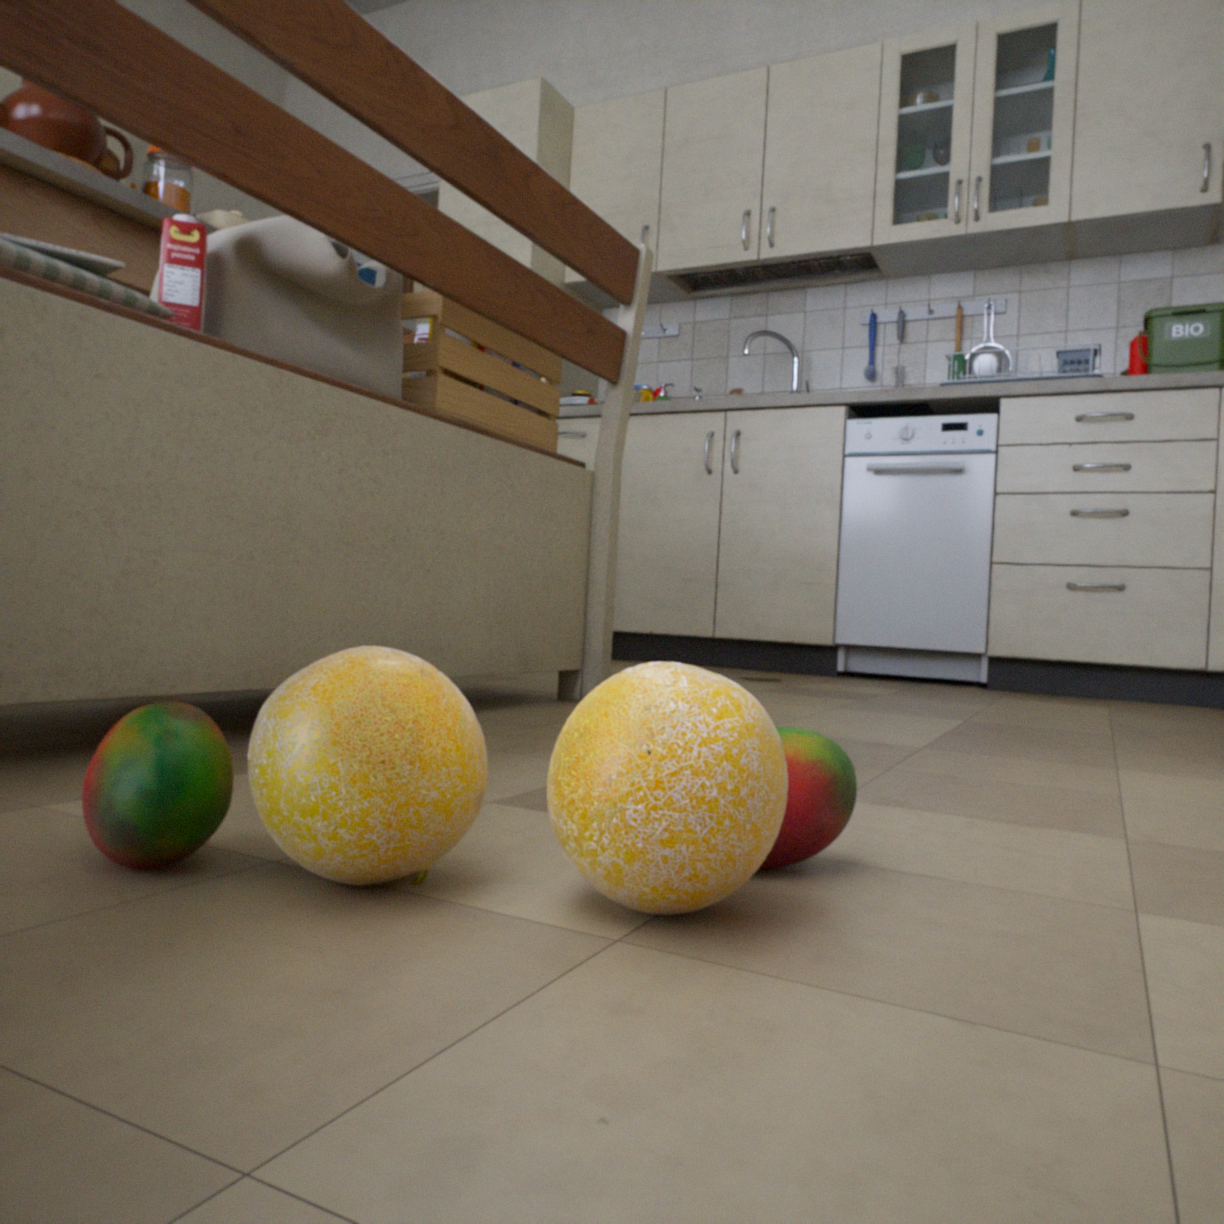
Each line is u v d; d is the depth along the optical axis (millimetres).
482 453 1494
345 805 526
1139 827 897
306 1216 271
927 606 2893
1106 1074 387
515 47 4337
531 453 1621
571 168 3786
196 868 600
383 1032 388
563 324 1599
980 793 1035
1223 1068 398
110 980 424
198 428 1026
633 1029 404
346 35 1097
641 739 513
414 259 1258
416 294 1517
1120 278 3193
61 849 626
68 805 749
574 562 1770
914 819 876
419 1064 363
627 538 3354
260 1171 291
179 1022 387
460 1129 320
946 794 1017
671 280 3689
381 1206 277
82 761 934
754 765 520
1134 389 2649
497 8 4389
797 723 1634
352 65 1112
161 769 552
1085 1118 351
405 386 1521
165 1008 399
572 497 1752
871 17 3607
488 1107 335
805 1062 383
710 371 3848
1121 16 2918
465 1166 299
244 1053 364
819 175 3329
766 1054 388
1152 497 2629
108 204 1423
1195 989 487
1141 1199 302
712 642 3272
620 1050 384
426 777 541
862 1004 444
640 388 3817
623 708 529
